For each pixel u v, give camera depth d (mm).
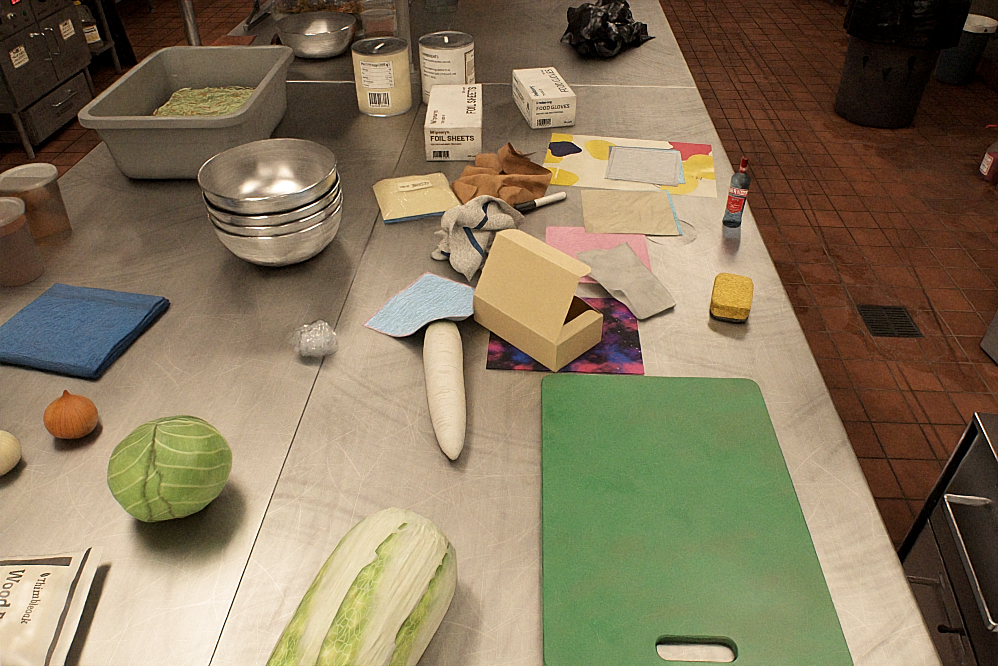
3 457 1010
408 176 1769
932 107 4510
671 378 1174
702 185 1724
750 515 962
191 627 853
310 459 1060
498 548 940
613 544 928
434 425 1072
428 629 783
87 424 1075
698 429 1086
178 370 1215
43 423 1118
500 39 2624
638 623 843
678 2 6438
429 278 1422
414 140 1934
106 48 4873
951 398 2452
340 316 1330
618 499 984
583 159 1836
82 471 1042
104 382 1192
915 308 2855
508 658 824
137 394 1169
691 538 934
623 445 1061
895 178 3739
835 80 4880
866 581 896
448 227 1435
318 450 1074
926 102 4576
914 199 3561
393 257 1484
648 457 1043
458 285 1402
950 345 2674
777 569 897
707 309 1341
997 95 4685
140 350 1256
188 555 932
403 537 806
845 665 799
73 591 859
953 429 2339
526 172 1681
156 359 1237
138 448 898
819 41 5559
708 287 1396
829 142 4088
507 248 1227
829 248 3205
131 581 901
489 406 1145
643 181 1734
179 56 2020
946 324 2774
